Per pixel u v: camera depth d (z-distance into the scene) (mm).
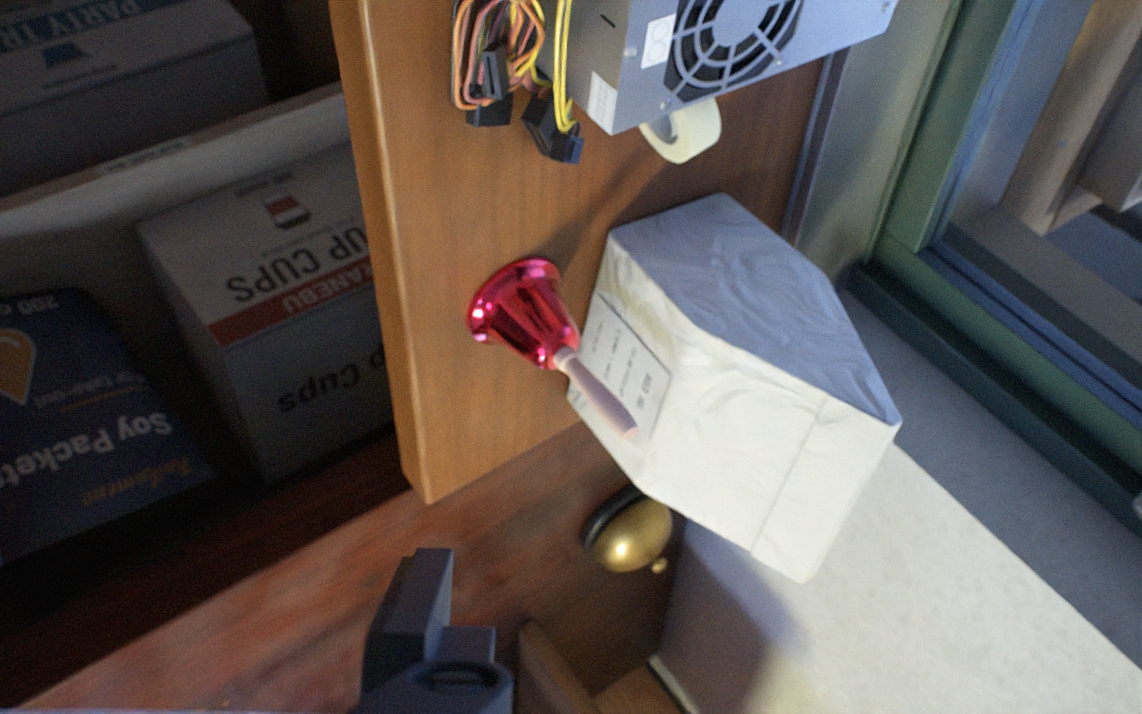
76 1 1281
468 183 578
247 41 1272
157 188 1063
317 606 834
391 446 827
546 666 1063
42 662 720
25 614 1182
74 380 1005
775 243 698
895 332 889
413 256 591
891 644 950
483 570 961
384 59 494
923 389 854
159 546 1389
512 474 879
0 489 942
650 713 1425
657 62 499
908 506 841
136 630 734
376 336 1096
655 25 483
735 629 1198
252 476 1434
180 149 1052
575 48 511
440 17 498
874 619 954
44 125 1202
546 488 930
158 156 1045
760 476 673
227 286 1028
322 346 1059
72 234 1045
